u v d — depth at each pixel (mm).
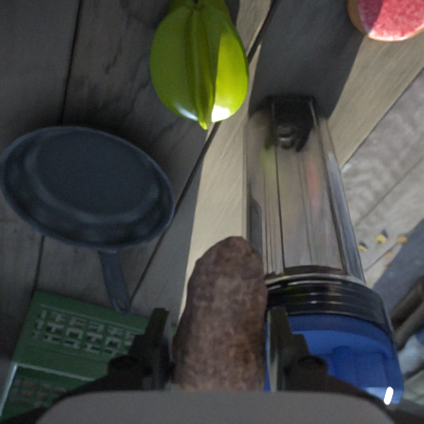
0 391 3323
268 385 303
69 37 427
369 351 303
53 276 735
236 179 555
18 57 445
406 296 2107
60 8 407
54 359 710
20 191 556
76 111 490
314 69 440
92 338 878
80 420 119
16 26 422
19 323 863
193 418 117
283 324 183
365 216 1731
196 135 507
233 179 555
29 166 543
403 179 1579
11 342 926
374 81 447
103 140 513
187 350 183
